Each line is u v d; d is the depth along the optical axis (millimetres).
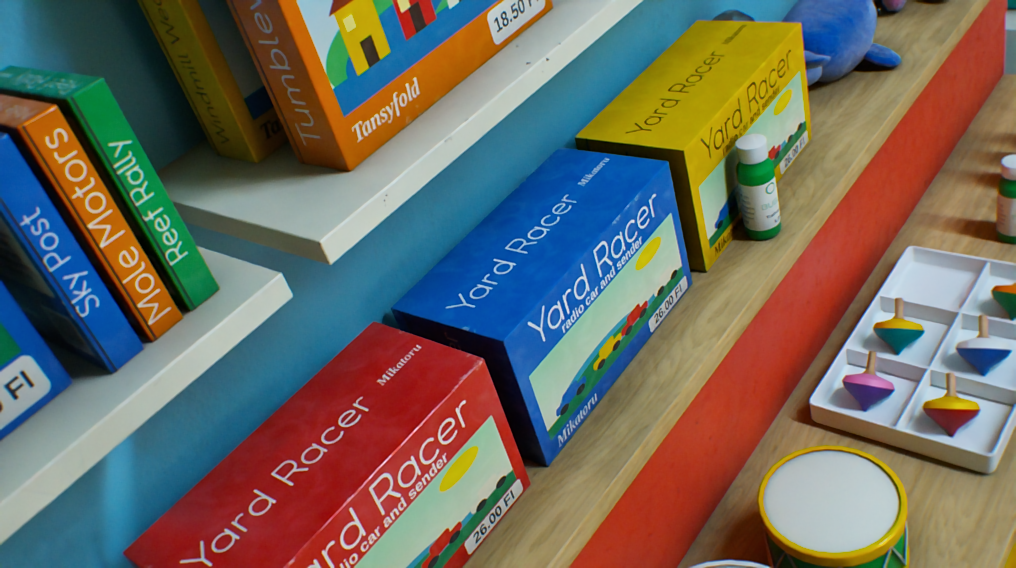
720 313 949
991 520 914
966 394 1035
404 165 609
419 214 927
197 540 680
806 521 872
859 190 1144
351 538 681
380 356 793
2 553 678
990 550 890
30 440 481
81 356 526
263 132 670
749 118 1014
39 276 478
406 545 728
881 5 1380
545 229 876
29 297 518
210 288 543
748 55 1040
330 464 705
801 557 851
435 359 770
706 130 947
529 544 788
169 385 504
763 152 966
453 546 772
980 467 952
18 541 685
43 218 464
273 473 715
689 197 954
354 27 603
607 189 902
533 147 1039
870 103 1180
